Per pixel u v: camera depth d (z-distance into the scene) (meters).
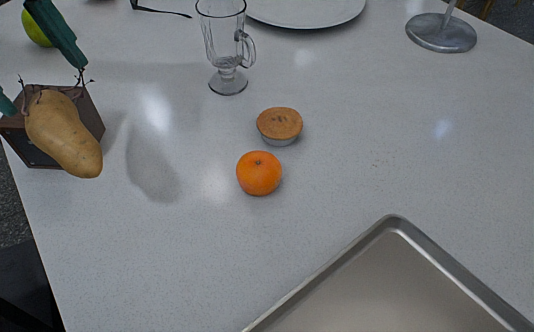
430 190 0.508
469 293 0.413
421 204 0.492
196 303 0.403
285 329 0.386
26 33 0.691
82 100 0.501
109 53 0.705
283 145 0.552
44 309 1.025
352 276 0.425
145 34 0.750
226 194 0.498
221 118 0.593
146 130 0.573
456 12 0.830
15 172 0.516
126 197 0.492
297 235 0.460
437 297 0.410
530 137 0.577
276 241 0.454
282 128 0.537
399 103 0.624
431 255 0.439
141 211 0.478
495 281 0.425
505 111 0.616
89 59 0.692
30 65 0.677
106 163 0.529
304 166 0.532
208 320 0.392
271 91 0.639
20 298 1.044
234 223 0.469
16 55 0.696
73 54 0.369
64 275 0.421
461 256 0.444
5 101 0.334
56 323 1.025
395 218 0.459
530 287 0.421
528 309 0.405
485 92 0.647
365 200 0.495
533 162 0.544
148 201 0.488
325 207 0.487
